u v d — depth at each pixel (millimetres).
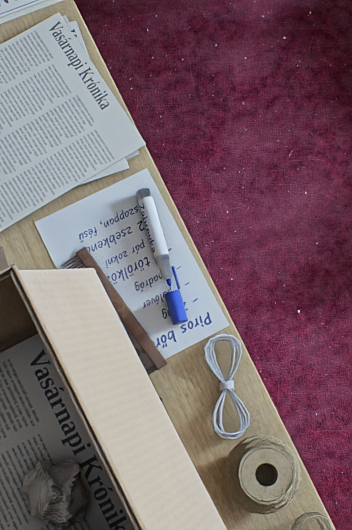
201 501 758
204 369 935
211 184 1785
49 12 1024
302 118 1829
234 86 1838
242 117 1823
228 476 867
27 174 965
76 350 708
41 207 968
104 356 745
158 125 1809
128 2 1872
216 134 1811
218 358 939
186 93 1829
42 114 983
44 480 854
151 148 1797
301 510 906
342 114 1835
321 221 1778
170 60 1845
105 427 683
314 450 1670
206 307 950
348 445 1675
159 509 687
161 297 951
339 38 1876
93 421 671
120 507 888
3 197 958
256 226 1769
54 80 993
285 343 1716
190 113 1819
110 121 985
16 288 751
